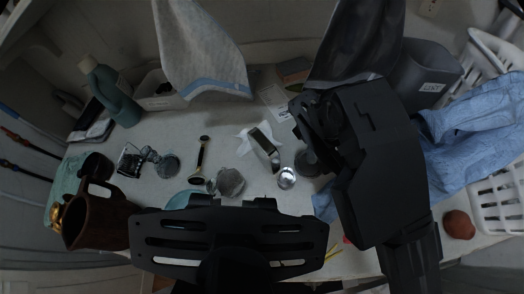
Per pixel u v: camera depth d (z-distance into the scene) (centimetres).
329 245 32.3
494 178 22.4
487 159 18.9
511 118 13.6
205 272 7.4
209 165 43.5
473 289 33.7
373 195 9.6
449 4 28.3
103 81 40.1
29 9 12.1
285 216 11.8
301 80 52.7
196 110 52.5
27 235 41.5
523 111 11.9
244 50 53.1
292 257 11.9
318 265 12.3
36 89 48.2
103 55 50.2
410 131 9.6
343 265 30.2
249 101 47.8
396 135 9.7
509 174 18.4
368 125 10.5
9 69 32.4
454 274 47.6
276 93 51.3
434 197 28.0
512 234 16.9
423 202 9.0
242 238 10.4
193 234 10.5
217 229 10.8
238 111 50.0
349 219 10.3
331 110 12.5
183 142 47.7
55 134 61.6
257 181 40.2
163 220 11.5
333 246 31.6
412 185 9.3
